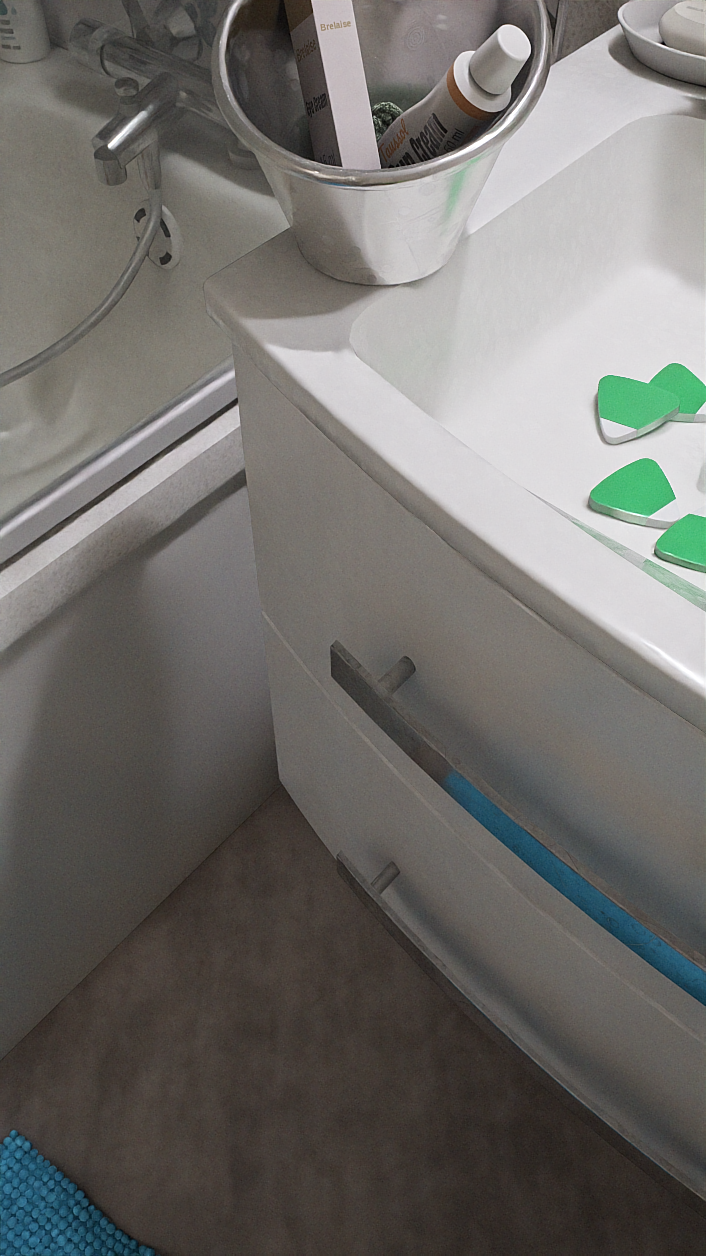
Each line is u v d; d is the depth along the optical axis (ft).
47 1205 3.308
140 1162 3.398
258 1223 3.292
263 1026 3.665
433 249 1.746
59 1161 3.399
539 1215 3.308
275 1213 3.309
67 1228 3.258
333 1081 3.553
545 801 1.792
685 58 2.193
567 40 2.775
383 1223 3.293
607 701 1.495
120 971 3.783
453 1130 3.460
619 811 1.638
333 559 1.964
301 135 1.841
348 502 1.793
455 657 1.760
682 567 1.840
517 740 1.749
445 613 1.709
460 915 2.388
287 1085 3.545
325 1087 3.541
